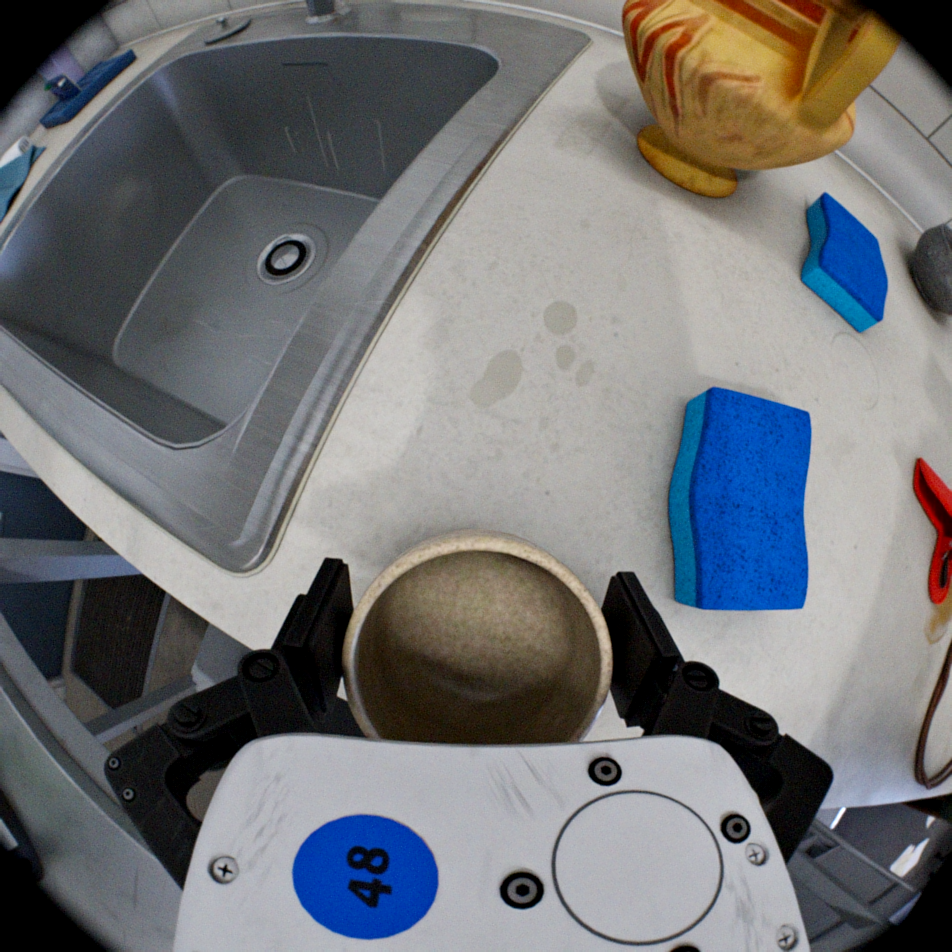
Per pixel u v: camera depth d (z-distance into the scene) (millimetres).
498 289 196
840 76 71
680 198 213
